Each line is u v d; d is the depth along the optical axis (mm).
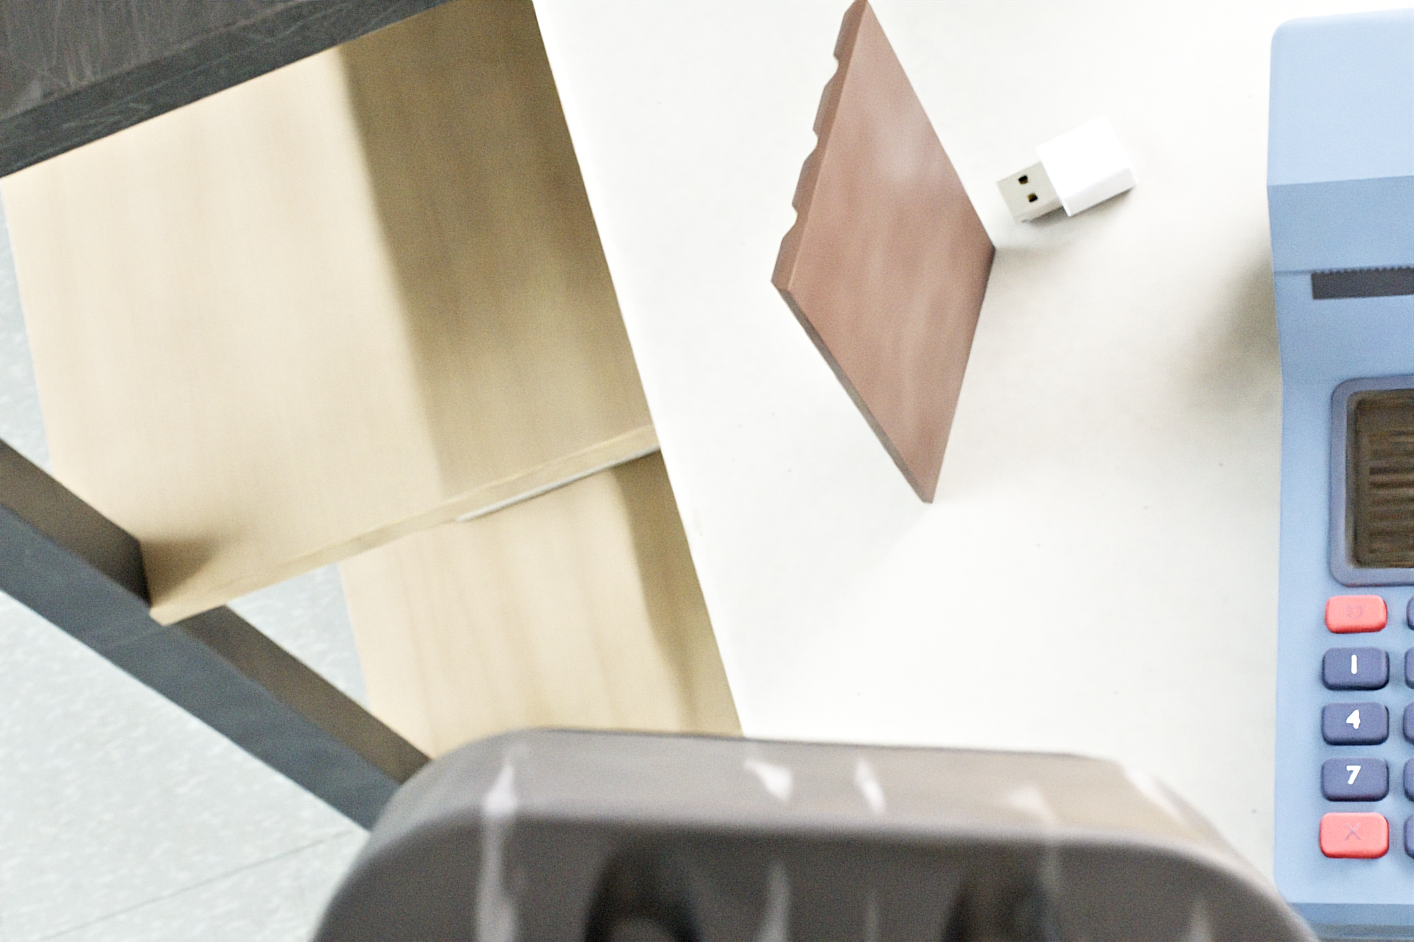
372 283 1384
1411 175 651
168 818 1908
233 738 1491
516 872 138
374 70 1431
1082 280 731
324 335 1381
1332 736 637
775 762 154
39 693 1974
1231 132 734
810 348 747
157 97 997
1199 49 746
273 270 1404
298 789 1888
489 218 1378
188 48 978
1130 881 137
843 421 736
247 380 1384
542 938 138
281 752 1519
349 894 138
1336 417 665
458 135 1401
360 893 138
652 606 1682
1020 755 161
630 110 791
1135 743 681
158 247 1429
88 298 1430
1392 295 660
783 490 734
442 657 1710
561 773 146
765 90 780
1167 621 690
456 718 1692
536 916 138
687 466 744
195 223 1428
